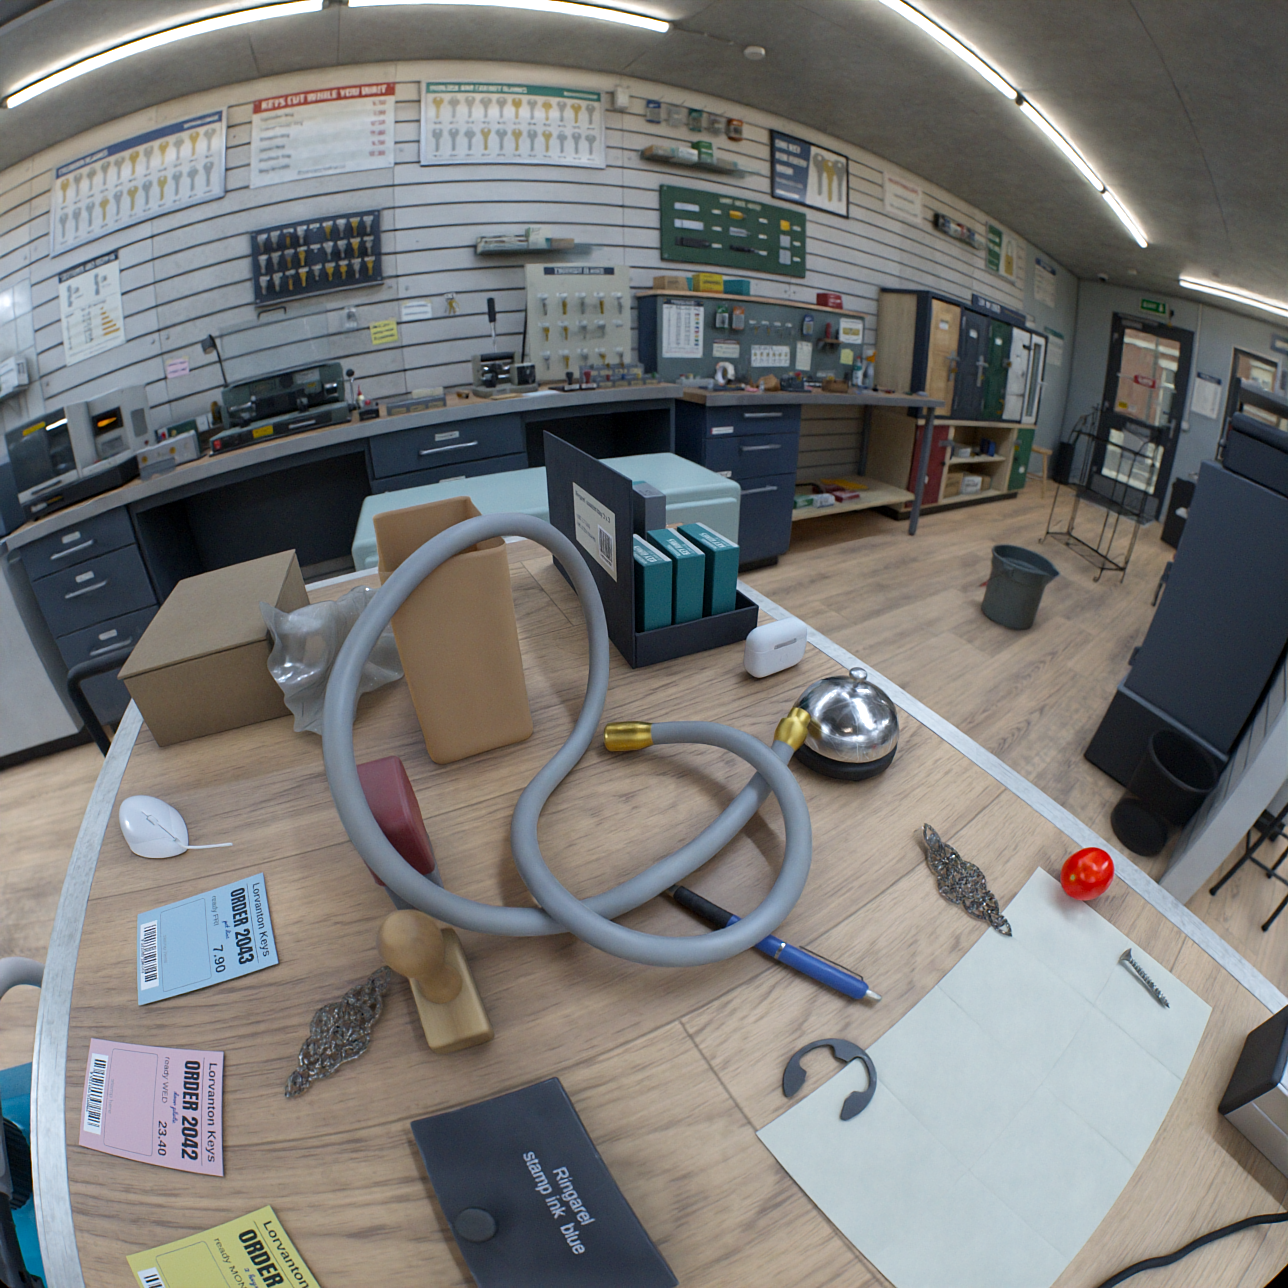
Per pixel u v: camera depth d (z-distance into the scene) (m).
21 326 0.924
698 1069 0.188
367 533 1.026
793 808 0.284
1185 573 0.960
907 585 2.450
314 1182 0.119
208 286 1.348
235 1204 0.094
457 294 1.857
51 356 1.074
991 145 1.679
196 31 0.520
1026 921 0.228
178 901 0.231
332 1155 0.133
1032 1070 0.153
